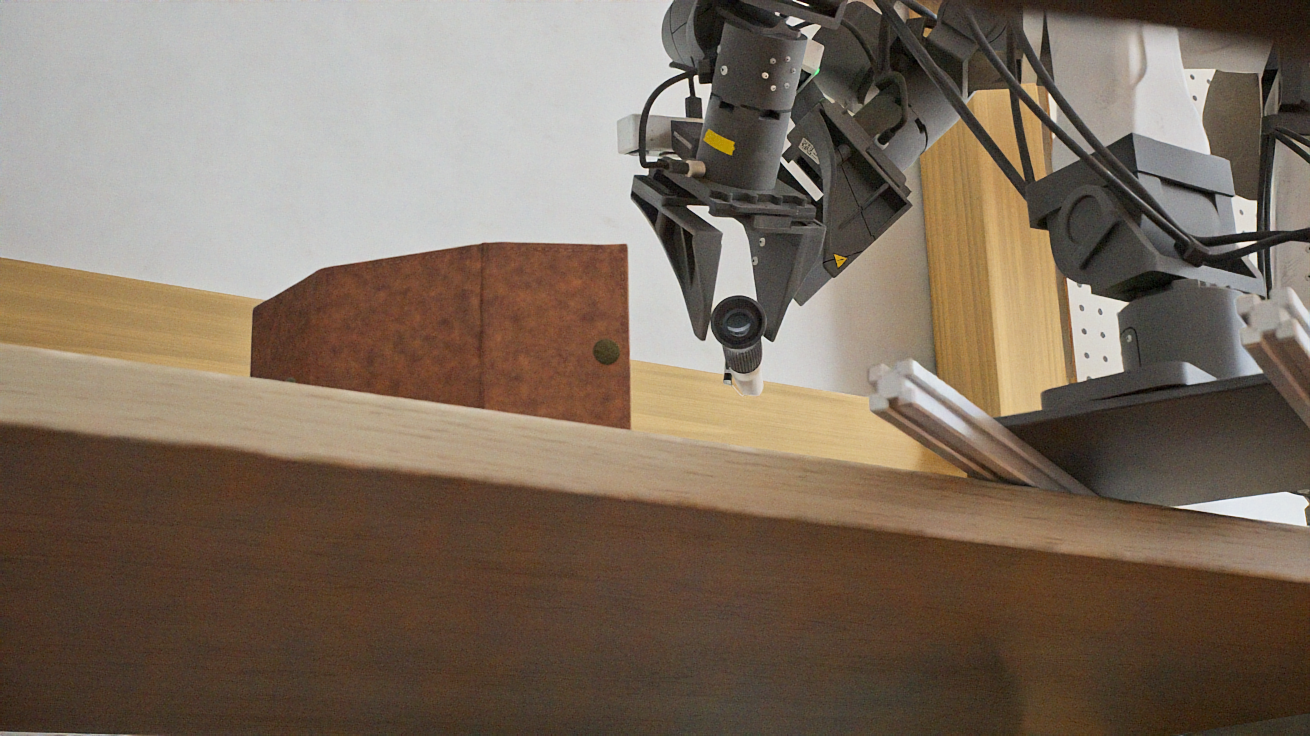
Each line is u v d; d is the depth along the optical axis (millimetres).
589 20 1775
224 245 1519
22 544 804
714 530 824
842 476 829
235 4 1586
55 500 740
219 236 1519
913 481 849
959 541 858
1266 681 1268
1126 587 965
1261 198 1379
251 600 928
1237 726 1737
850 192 1388
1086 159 915
